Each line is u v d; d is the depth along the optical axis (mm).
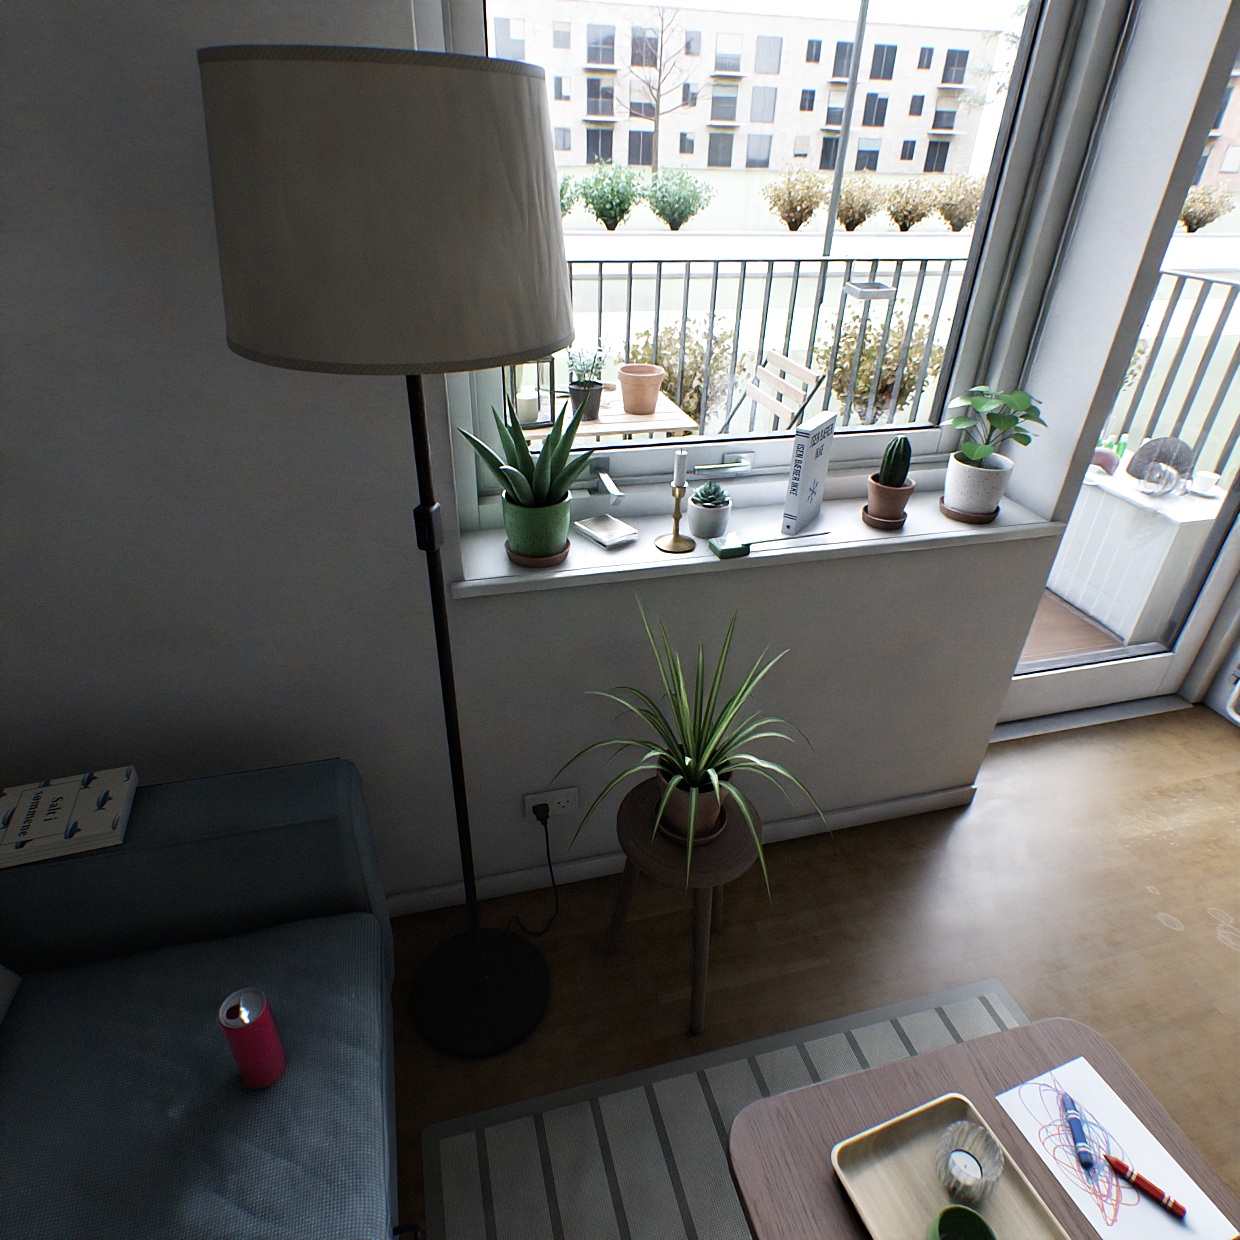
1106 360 1438
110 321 1002
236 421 1102
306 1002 1059
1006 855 1883
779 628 1566
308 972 1099
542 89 747
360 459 1175
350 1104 958
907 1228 850
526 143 726
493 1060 1431
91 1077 970
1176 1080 1433
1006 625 1736
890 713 1786
